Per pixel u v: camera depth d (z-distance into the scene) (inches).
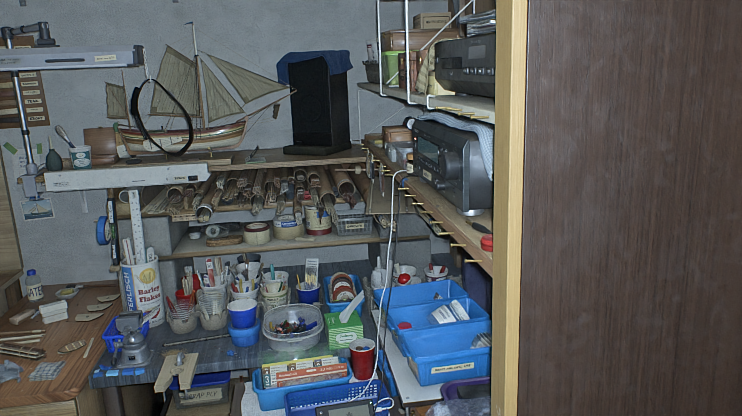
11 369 65.69
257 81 81.66
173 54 80.02
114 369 66.77
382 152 76.34
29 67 63.55
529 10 27.58
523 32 27.78
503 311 31.64
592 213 30.55
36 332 76.34
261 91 82.05
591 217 30.60
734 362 34.16
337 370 61.00
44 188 90.60
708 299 32.86
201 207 76.73
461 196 42.25
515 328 31.50
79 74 87.50
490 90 35.84
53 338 74.68
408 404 49.92
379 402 61.11
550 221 30.31
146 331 74.35
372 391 61.88
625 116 29.54
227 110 81.75
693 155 30.61
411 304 62.10
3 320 80.83
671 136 30.17
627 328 32.53
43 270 93.52
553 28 27.95
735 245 32.28
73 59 62.15
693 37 29.08
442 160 42.93
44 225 91.90
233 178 80.78
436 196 50.36
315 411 55.85
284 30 90.26
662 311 32.60
